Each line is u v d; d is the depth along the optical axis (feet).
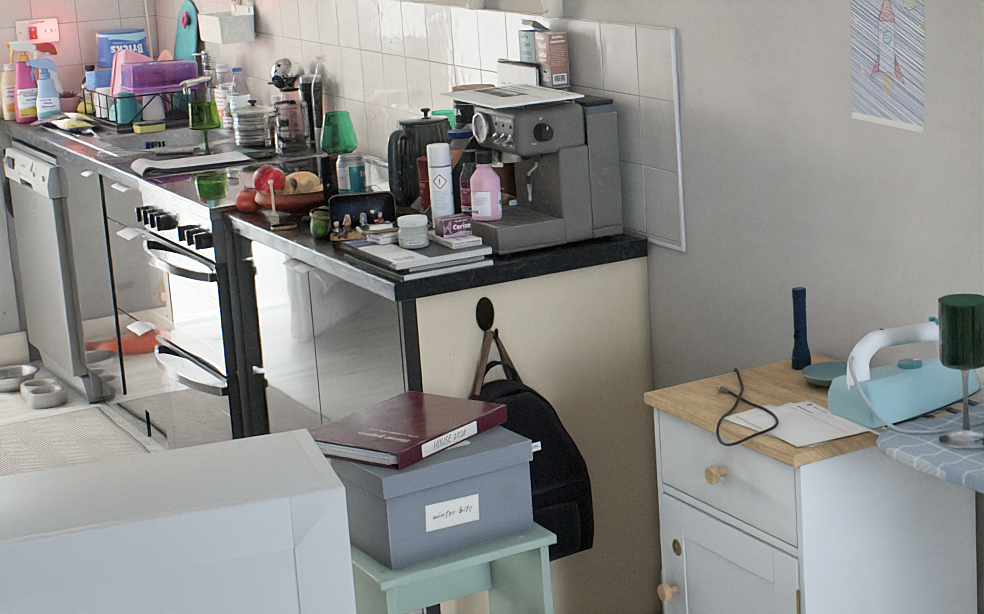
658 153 13.025
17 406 20.209
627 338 13.410
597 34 13.495
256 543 9.562
